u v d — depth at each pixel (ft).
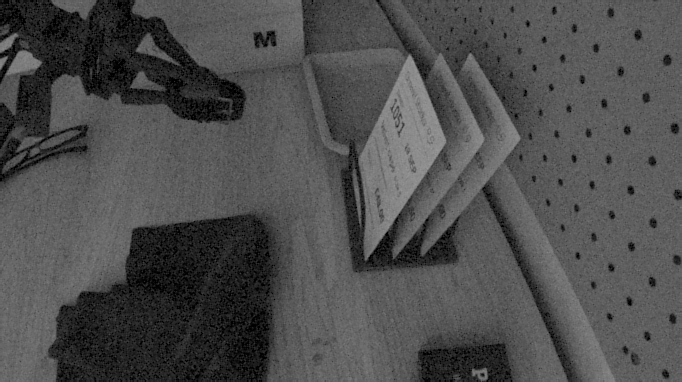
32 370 0.951
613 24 0.660
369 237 1.167
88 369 0.919
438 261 1.167
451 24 1.387
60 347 0.951
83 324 0.995
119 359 0.940
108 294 1.038
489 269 1.163
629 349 0.698
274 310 1.097
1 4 0.990
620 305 0.729
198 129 1.592
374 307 1.098
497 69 1.135
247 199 1.355
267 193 1.371
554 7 0.825
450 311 1.081
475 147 0.859
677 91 0.544
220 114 1.207
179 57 1.205
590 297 0.828
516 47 1.015
